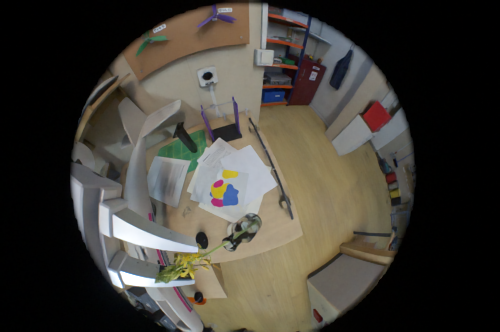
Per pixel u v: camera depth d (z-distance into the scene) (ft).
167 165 1.388
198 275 0.885
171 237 0.186
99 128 0.475
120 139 0.986
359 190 3.541
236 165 1.346
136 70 0.329
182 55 0.492
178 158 1.419
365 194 3.413
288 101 5.058
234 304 2.182
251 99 1.513
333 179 3.850
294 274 2.645
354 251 1.819
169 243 0.166
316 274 2.282
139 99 0.718
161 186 1.287
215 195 1.229
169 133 1.570
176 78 0.776
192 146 1.270
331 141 4.479
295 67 2.852
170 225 1.110
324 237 3.063
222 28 0.317
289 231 1.064
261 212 1.157
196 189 1.262
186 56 0.561
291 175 3.996
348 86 2.128
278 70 3.912
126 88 0.445
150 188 1.282
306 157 4.240
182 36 0.272
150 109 0.963
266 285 2.563
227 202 1.200
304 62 2.501
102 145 0.724
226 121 1.621
